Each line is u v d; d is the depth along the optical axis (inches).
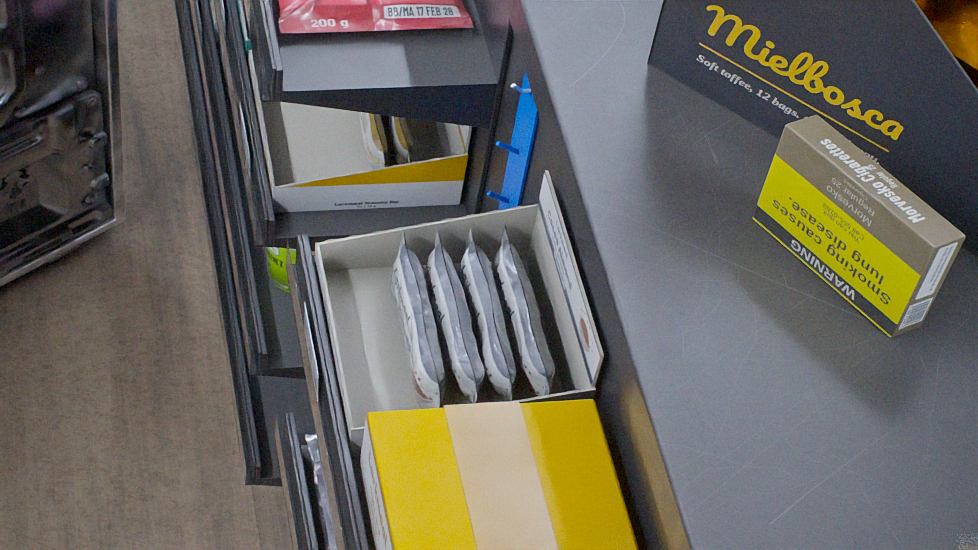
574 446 46.40
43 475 83.73
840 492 41.41
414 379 49.15
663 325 43.91
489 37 56.57
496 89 56.30
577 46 49.40
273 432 72.83
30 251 88.00
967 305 44.93
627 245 45.33
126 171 95.00
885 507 41.25
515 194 55.48
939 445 42.37
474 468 45.78
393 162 61.96
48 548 81.50
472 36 57.21
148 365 87.79
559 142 47.74
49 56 81.03
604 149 47.21
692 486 41.23
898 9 42.96
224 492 83.85
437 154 63.10
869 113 45.35
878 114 45.19
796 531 40.71
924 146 44.89
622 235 45.52
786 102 46.87
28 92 81.73
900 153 45.50
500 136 57.18
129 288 90.47
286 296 67.99
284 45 56.41
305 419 73.30
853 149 43.18
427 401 49.09
